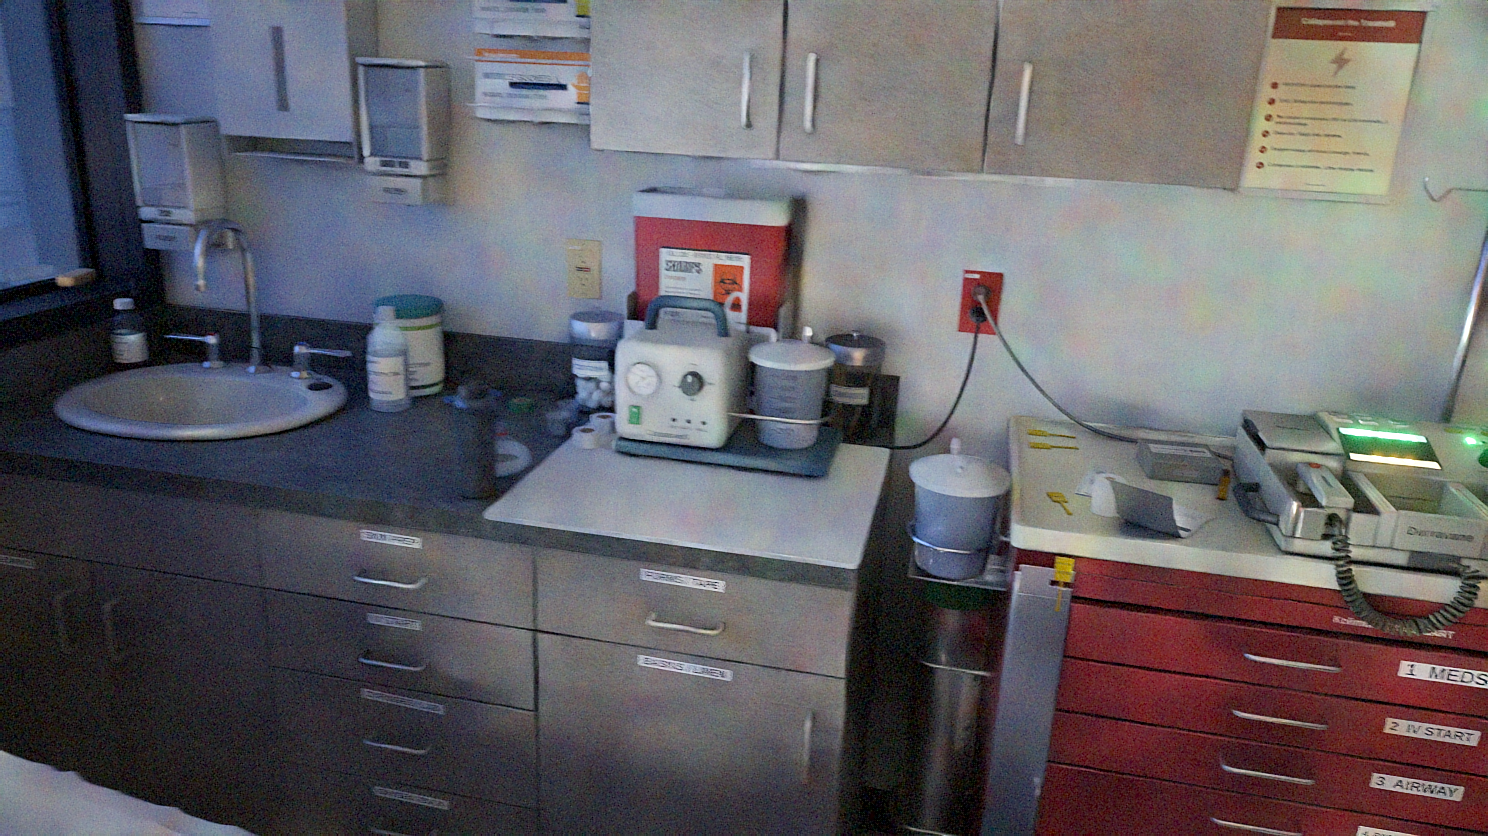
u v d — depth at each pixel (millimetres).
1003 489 1532
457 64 2045
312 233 2216
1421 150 1732
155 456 1757
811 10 1562
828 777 1591
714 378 1734
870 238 1967
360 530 1650
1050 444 1841
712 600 1549
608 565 1571
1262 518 1462
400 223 2165
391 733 1750
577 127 2029
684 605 1562
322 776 1810
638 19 1620
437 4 2021
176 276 2317
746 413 1930
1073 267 1903
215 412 2142
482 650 1663
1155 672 1489
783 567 1505
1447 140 1720
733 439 1835
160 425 1843
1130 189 1845
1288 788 1493
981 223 1916
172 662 1811
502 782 1729
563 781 1701
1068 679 1519
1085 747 1544
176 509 1717
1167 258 1864
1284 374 1876
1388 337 1822
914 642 2178
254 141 2168
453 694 1700
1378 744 1447
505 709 1686
